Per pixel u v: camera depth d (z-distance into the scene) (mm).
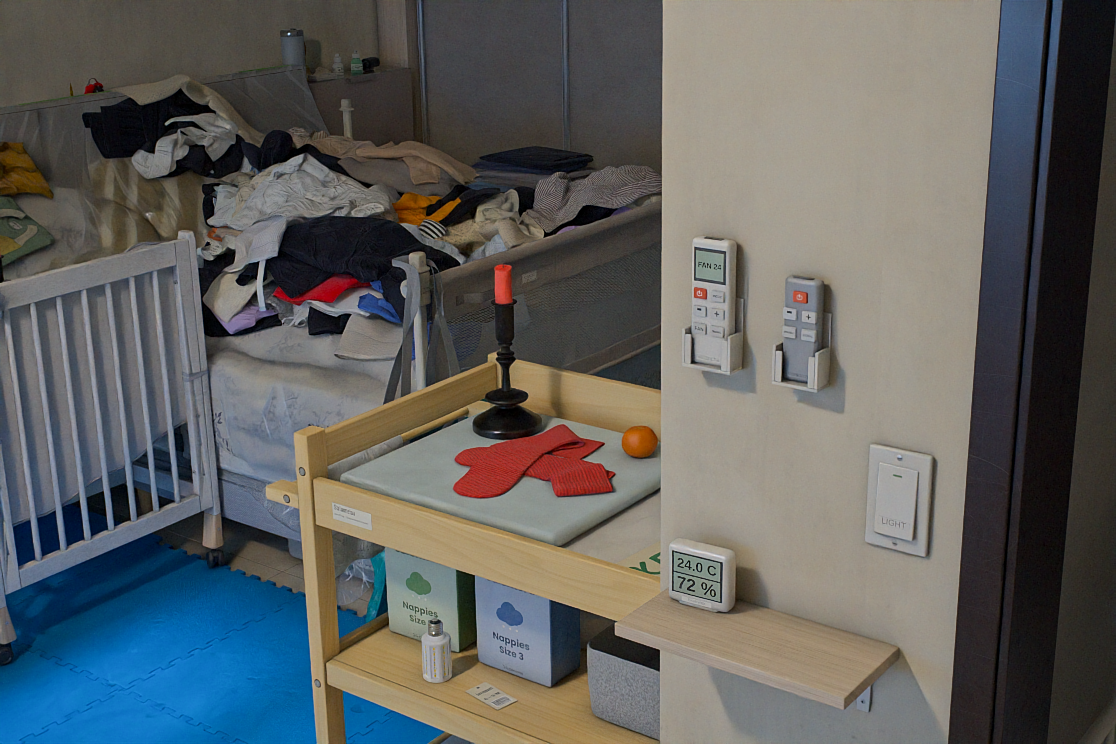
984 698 1691
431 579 2718
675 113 1746
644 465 2664
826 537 1774
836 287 1681
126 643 3834
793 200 1684
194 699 3568
